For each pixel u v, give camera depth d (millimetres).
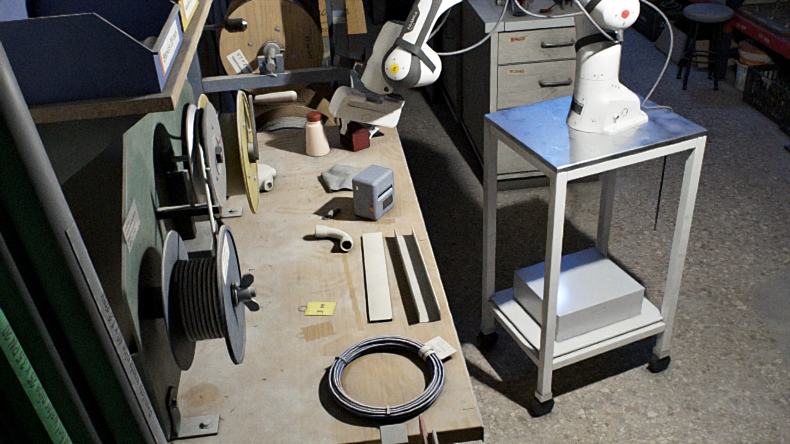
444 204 3441
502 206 3400
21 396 486
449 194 3517
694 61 4366
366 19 6004
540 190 3507
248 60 2198
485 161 2226
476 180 3621
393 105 1991
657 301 2760
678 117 2081
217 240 1075
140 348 1027
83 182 1195
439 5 1737
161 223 1219
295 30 2170
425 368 1272
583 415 2303
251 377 1274
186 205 1203
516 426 2279
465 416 1174
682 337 2584
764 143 3808
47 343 589
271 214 1738
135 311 1016
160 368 1115
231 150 1483
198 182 1222
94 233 1223
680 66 4565
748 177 3516
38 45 809
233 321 1119
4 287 554
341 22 2034
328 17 3205
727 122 4041
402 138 4066
